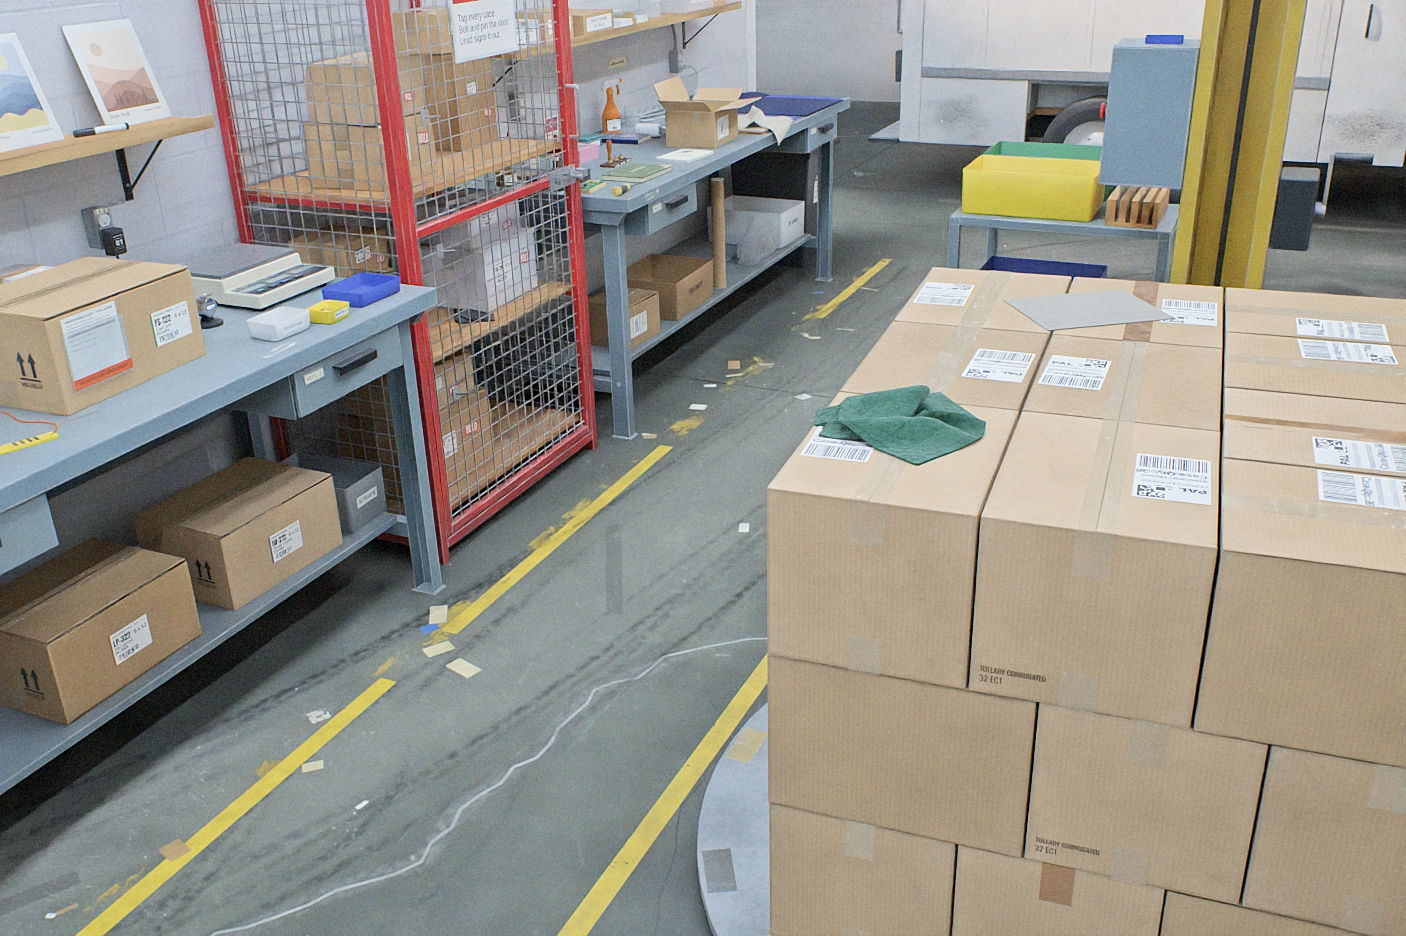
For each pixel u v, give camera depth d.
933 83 7.872
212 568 3.161
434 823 2.801
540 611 3.615
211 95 3.570
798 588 1.882
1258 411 2.039
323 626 3.575
